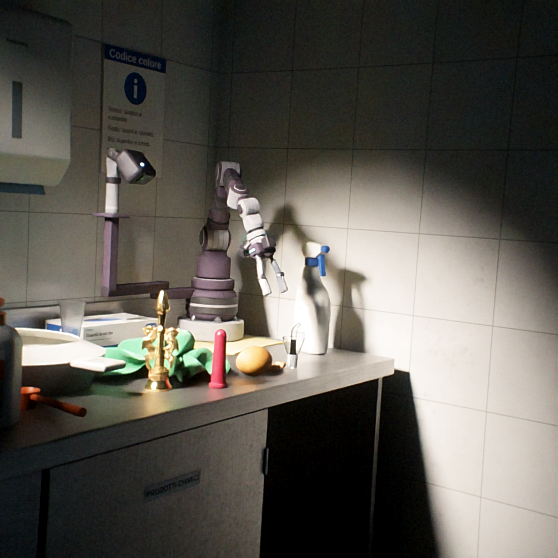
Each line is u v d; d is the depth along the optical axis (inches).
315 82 90.11
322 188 90.14
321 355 82.47
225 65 96.55
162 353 63.67
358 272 88.13
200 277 87.53
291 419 89.69
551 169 76.97
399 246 85.43
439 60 82.41
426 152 83.45
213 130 96.89
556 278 77.08
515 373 79.47
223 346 65.34
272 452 91.21
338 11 88.28
